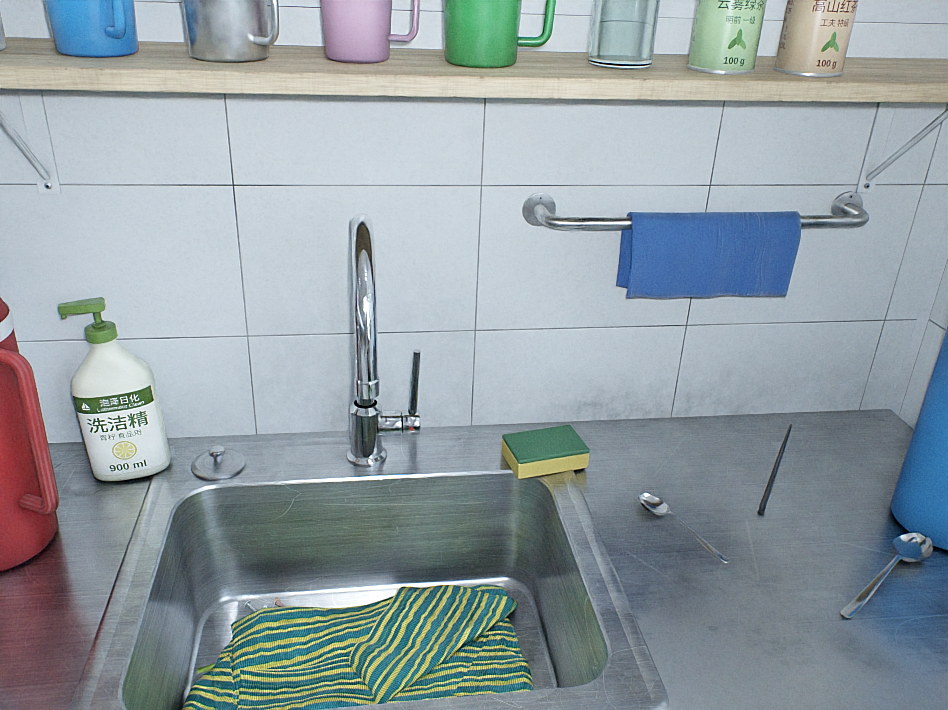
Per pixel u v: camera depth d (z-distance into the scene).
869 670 0.819
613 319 1.150
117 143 0.958
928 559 0.972
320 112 0.973
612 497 1.054
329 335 1.102
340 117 0.979
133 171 0.974
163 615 0.917
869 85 0.843
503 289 1.107
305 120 0.975
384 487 1.076
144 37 0.913
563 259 1.100
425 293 1.094
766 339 1.200
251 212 1.015
